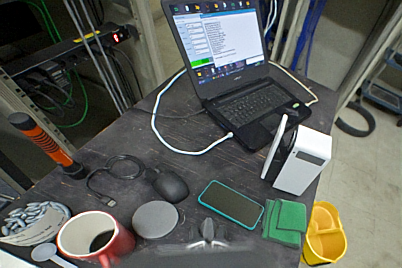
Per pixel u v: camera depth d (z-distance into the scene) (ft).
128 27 2.401
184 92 2.053
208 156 1.755
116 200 1.379
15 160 2.731
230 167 1.761
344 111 7.217
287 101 2.341
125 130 1.659
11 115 0.952
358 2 4.568
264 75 2.405
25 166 2.828
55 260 1.110
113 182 1.432
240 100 2.131
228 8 1.853
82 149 1.487
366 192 5.545
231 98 2.094
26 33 2.584
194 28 1.695
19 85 1.657
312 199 1.832
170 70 5.804
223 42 1.916
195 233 0.688
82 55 2.076
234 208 1.553
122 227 1.096
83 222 1.060
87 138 3.765
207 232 0.710
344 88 5.490
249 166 1.821
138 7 2.199
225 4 1.822
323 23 5.068
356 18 4.796
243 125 1.952
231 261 0.183
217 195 1.567
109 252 1.022
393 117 7.956
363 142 6.623
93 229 1.154
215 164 1.734
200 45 1.772
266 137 1.957
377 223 5.116
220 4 1.790
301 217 1.580
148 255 0.183
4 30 2.399
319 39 5.364
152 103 1.873
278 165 1.564
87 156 1.471
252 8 2.028
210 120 1.964
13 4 2.382
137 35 2.450
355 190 5.470
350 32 5.041
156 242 1.320
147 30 2.376
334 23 4.999
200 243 0.656
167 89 2.010
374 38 4.568
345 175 5.647
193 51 1.745
